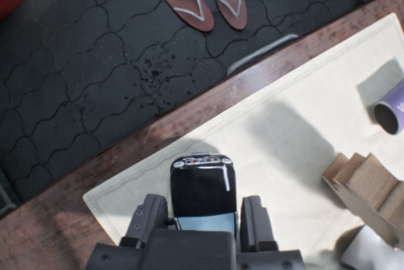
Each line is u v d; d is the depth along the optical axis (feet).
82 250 0.615
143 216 0.453
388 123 0.626
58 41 2.430
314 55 0.607
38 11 2.358
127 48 2.511
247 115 0.607
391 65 0.627
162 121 0.595
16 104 2.455
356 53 0.613
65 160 2.579
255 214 0.454
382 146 0.652
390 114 0.634
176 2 2.447
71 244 0.611
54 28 2.407
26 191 2.573
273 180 0.630
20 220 0.591
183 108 0.596
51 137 2.538
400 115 0.530
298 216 0.650
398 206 0.375
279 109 0.611
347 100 0.625
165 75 2.574
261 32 2.601
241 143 0.613
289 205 0.643
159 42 2.531
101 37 2.472
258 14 2.577
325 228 0.664
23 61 2.409
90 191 0.596
